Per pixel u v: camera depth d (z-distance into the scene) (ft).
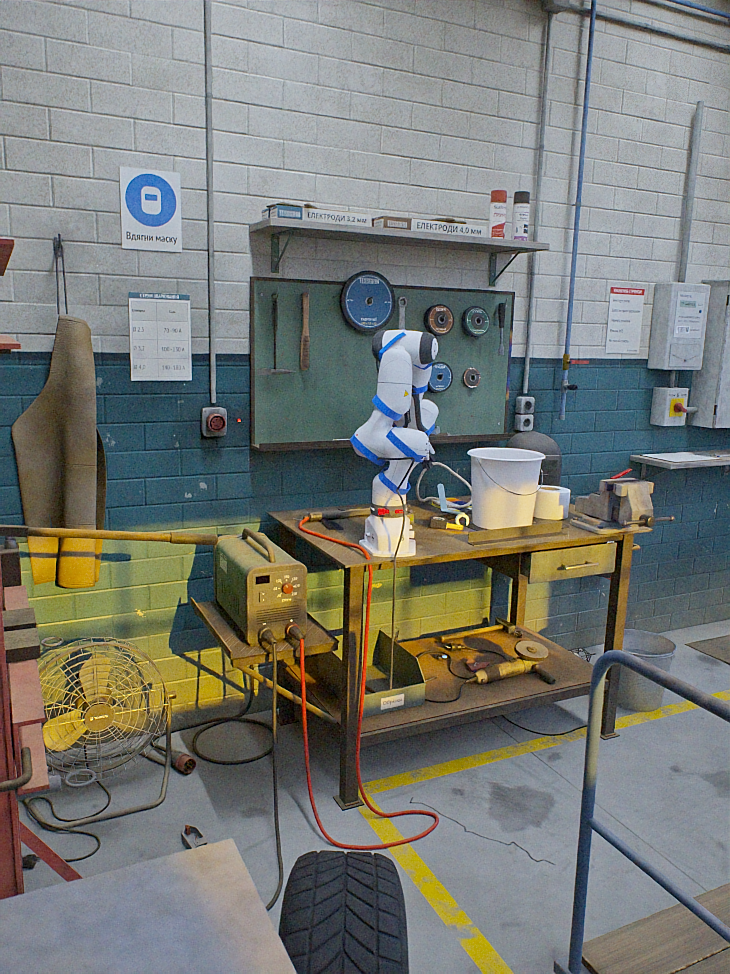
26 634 4.591
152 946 2.625
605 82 10.754
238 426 9.376
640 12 10.777
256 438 9.404
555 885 7.168
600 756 9.406
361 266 9.676
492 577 11.560
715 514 13.484
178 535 6.253
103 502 8.694
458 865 7.404
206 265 8.845
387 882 4.354
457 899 6.957
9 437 8.286
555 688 9.412
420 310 10.053
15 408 8.254
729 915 5.964
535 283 10.883
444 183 9.959
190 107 8.441
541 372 11.226
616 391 11.928
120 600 9.153
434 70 9.604
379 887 4.285
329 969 3.836
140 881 2.931
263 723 9.889
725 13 11.248
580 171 10.678
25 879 7.063
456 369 10.466
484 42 9.829
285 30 8.729
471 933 6.565
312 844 7.651
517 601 11.346
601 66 10.680
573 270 10.941
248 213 8.936
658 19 10.935
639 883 7.224
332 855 4.649
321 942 3.943
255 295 9.060
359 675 8.015
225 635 8.165
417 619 11.103
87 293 8.350
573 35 10.384
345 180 9.376
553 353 11.257
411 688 8.792
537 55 10.202
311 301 9.377
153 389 8.849
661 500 12.814
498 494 8.832
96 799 8.285
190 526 9.352
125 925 2.714
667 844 7.795
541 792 8.628
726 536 13.711
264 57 8.688
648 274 11.760
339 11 8.953
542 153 10.425
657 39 10.993
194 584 9.518
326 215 8.769
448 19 9.556
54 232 8.094
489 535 8.508
